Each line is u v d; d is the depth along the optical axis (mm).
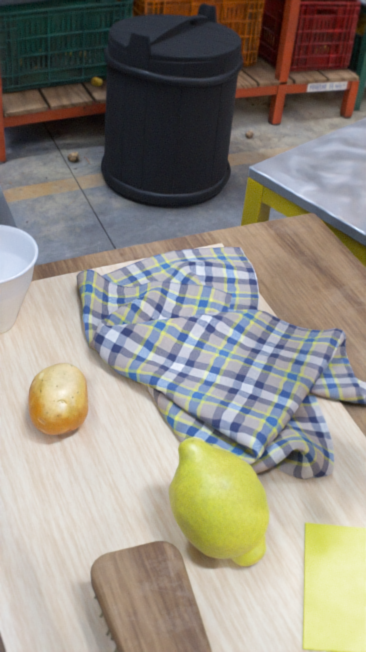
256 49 2735
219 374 579
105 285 660
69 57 2453
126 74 2041
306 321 664
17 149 2533
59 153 2526
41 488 504
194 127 2119
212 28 2172
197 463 447
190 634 378
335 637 428
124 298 664
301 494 516
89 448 535
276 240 758
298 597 452
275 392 566
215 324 622
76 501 498
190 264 692
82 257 712
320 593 452
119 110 2140
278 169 922
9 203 2264
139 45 1954
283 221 787
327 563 470
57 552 466
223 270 698
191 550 475
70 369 540
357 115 2981
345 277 719
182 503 443
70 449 533
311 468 518
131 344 592
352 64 3017
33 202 2276
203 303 655
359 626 434
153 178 2230
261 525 444
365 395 596
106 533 481
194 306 654
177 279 682
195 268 694
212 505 433
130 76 2035
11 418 550
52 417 514
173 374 575
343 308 682
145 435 549
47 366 595
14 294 573
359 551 478
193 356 594
